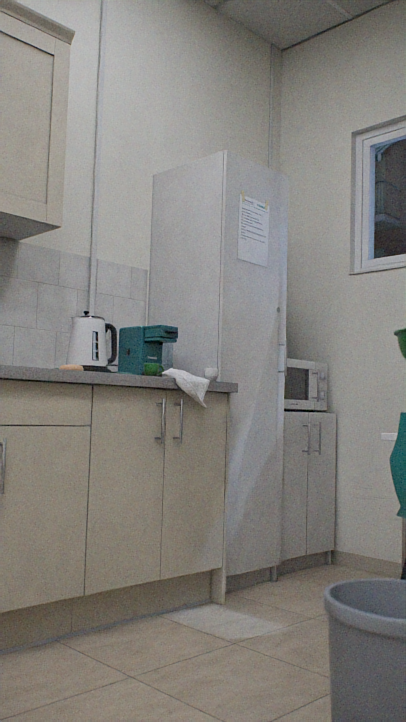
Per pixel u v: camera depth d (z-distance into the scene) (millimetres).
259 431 3058
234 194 2990
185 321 3069
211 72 3644
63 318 2921
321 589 3028
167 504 2544
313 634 2404
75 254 2975
